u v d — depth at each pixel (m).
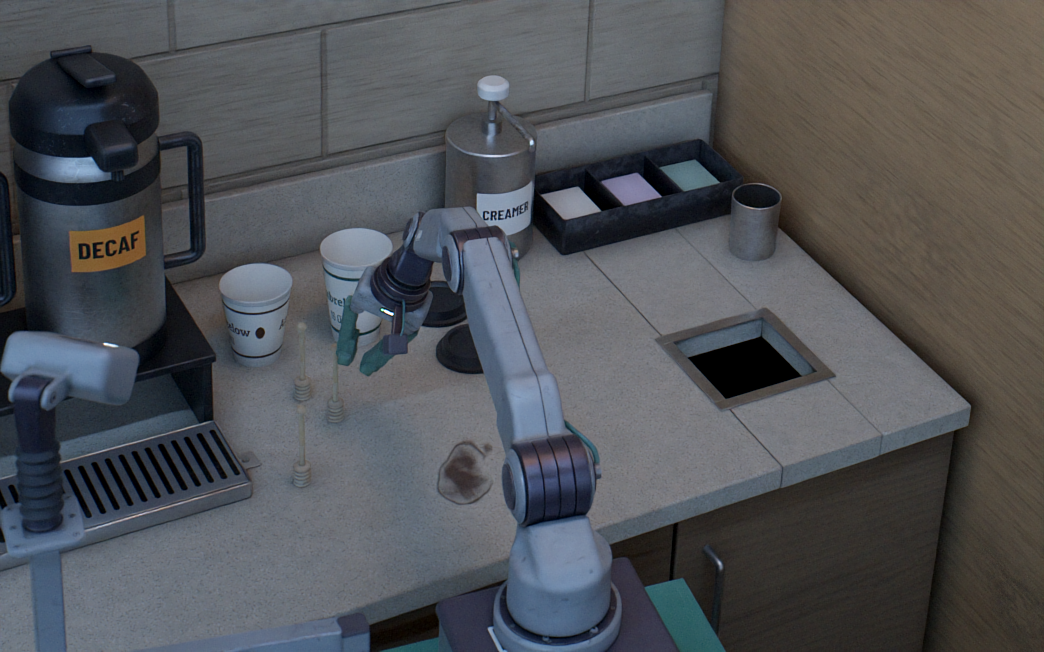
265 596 2.393
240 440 2.633
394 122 3.026
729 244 3.135
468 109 3.086
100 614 2.347
